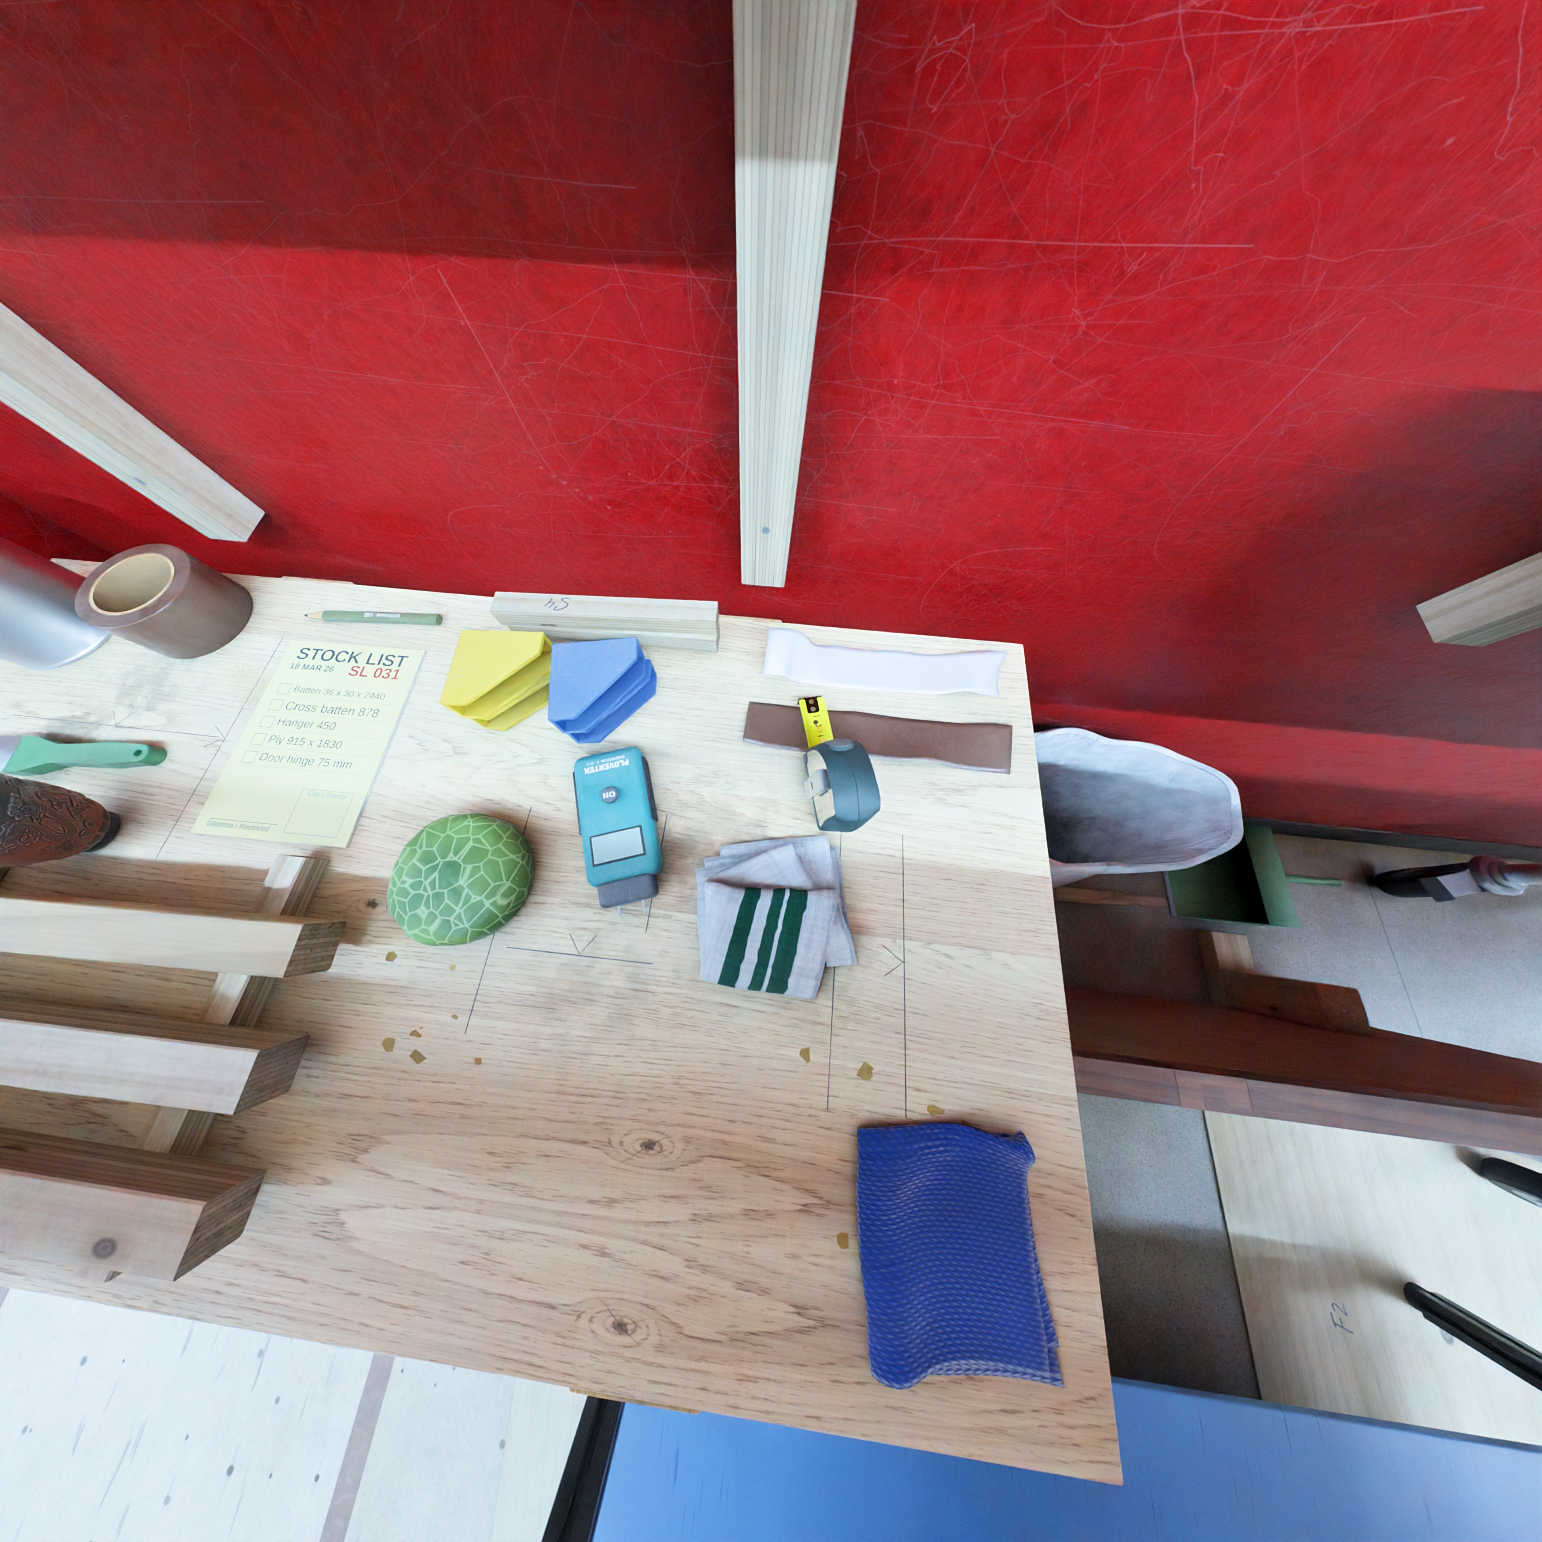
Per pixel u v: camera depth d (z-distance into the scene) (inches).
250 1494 28.48
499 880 11.27
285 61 6.83
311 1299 9.52
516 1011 11.37
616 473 13.11
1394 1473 22.16
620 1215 9.95
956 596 16.46
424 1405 29.78
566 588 18.69
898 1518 21.81
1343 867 41.28
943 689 14.32
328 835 12.91
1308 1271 31.55
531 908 12.24
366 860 12.74
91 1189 8.64
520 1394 29.83
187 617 14.15
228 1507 28.30
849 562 15.44
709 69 6.47
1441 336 8.29
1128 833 27.13
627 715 14.09
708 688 14.57
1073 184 7.09
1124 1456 22.45
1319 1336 30.40
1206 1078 16.07
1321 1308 30.88
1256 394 9.47
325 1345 30.84
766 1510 21.95
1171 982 38.12
